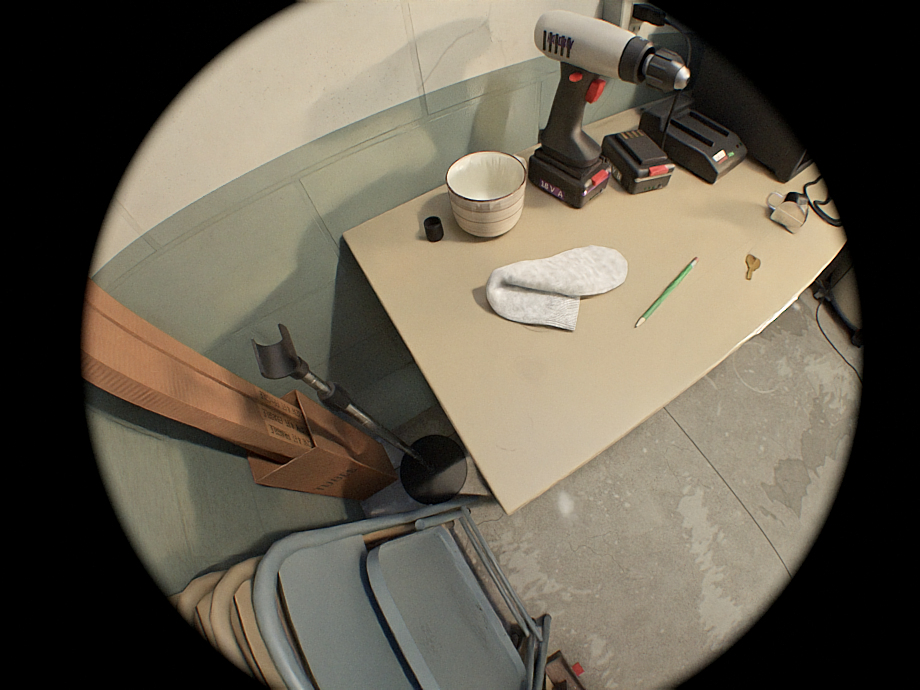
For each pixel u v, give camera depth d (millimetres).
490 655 570
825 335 1311
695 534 1054
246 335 585
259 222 448
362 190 498
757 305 417
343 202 497
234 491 593
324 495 960
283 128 373
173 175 338
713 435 1193
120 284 385
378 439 1294
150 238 373
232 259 465
